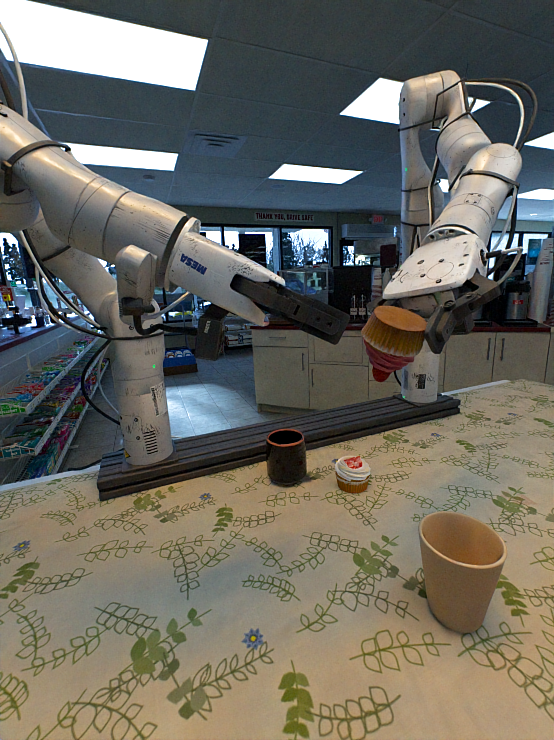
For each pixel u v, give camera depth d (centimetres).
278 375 310.5
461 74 249.5
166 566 46.7
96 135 319.5
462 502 57.3
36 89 244.8
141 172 422.9
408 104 66.3
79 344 377.4
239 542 50.5
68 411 298.5
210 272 28.6
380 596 40.8
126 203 28.8
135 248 25.7
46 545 51.6
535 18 198.3
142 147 350.4
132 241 28.7
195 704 31.0
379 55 224.6
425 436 82.1
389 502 58.1
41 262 48.3
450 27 202.4
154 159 382.6
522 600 39.5
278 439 68.8
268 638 36.5
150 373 62.8
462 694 30.8
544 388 112.9
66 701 31.6
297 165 421.9
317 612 39.2
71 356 311.2
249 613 39.4
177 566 46.6
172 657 35.0
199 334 32.6
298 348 296.8
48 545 51.6
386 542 49.2
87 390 361.9
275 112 292.0
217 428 297.1
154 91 253.6
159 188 491.5
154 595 42.3
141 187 483.1
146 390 62.7
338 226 714.1
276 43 209.3
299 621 38.2
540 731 28.1
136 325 29.3
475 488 60.9
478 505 56.3
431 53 224.9
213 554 48.4
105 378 491.7
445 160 56.4
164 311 35.8
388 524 52.9
